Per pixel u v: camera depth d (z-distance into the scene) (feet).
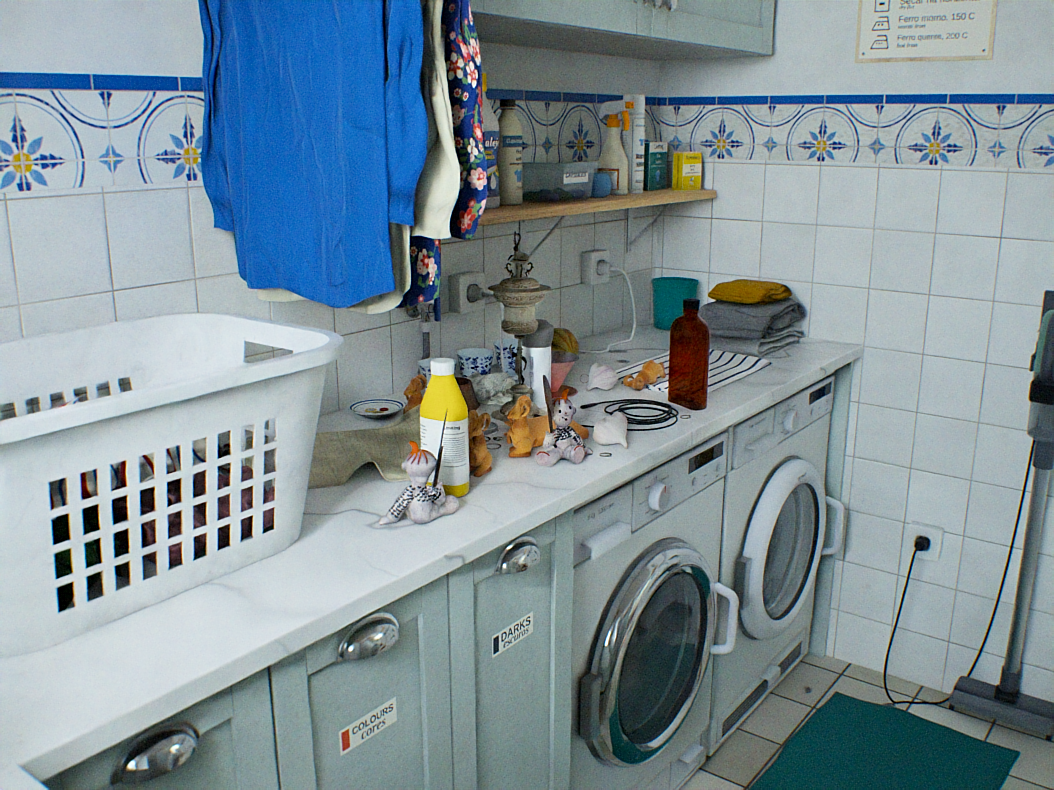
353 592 3.800
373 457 5.285
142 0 4.794
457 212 4.664
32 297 4.581
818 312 8.333
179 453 3.906
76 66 4.586
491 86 6.996
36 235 4.547
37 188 4.513
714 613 6.633
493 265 7.304
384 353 6.540
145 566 3.988
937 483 8.008
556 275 7.968
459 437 4.687
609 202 7.219
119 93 4.757
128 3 4.738
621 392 6.675
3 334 4.498
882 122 7.664
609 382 6.653
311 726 3.807
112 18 4.687
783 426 7.467
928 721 7.865
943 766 7.313
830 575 8.704
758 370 7.257
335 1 4.280
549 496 4.794
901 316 7.904
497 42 6.823
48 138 4.514
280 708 3.623
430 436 4.717
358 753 4.054
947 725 7.873
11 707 3.009
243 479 4.422
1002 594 7.862
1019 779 7.176
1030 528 7.294
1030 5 6.861
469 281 6.938
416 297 4.944
